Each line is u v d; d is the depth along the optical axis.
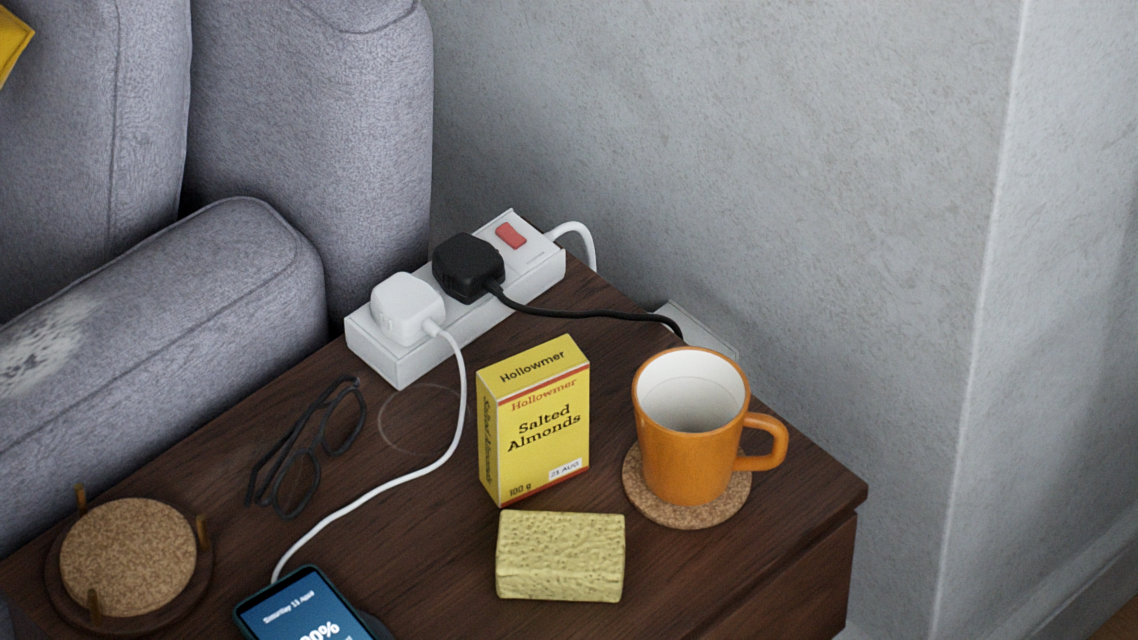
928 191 2.028
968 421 2.138
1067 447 2.323
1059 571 2.454
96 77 2.083
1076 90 1.973
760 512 1.979
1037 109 1.941
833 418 2.276
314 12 2.040
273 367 2.113
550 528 1.926
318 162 2.093
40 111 2.148
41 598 1.917
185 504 1.981
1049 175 2.014
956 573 2.284
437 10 2.459
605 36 2.266
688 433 1.907
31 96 2.154
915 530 2.261
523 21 2.354
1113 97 2.026
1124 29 1.980
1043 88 1.931
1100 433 2.364
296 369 2.079
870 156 2.063
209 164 2.218
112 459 2.019
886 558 2.316
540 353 1.934
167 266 2.074
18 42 2.068
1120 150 2.085
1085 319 2.207
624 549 1.922
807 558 1.966
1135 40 2.003
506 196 2.524
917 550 2.273
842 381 2.239
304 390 2.064
